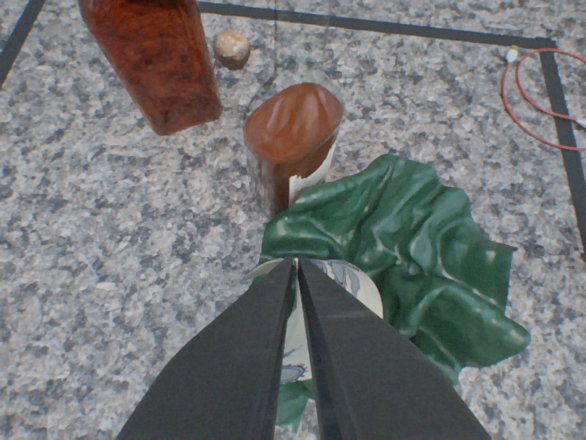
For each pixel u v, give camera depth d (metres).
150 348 0.313
